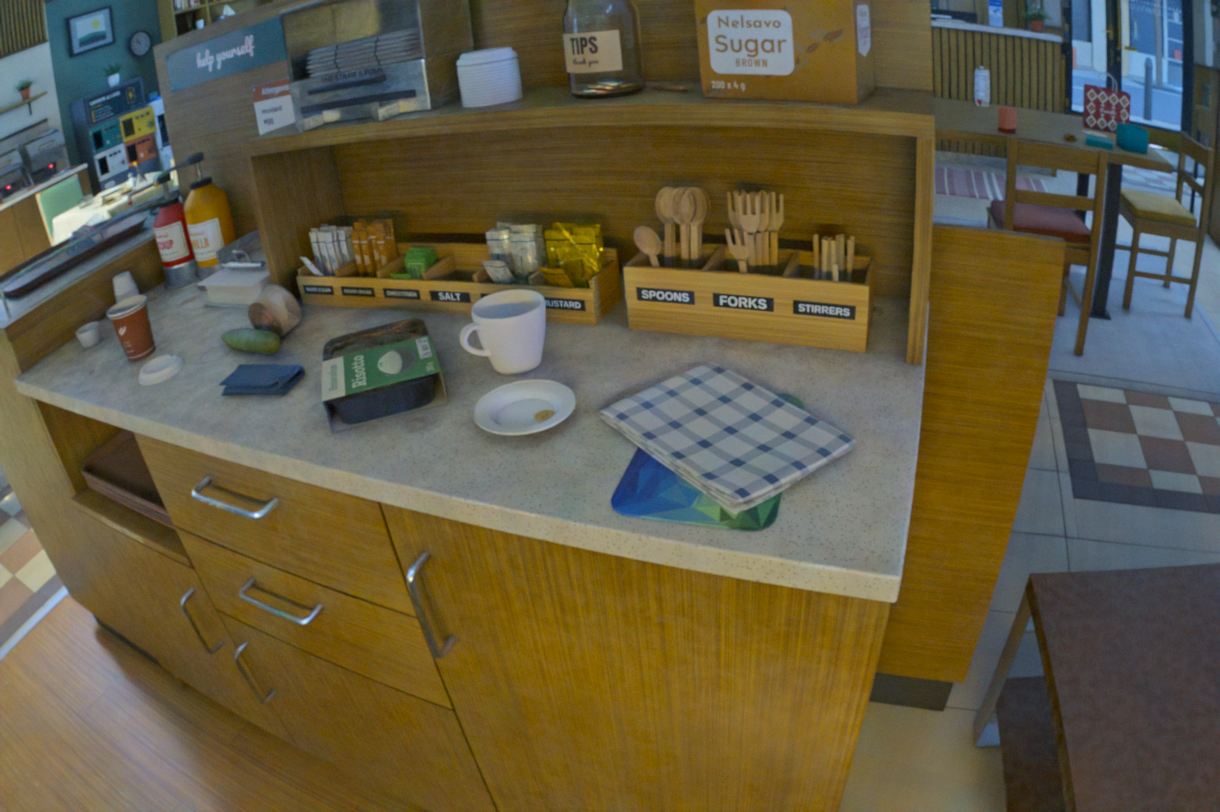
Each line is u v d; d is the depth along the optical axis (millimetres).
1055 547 1755
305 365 1002
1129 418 2197
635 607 704
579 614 741
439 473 752
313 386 945
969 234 952
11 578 1957
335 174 1273
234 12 6966
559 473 735
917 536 1222
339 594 915
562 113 862
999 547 1166
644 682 760
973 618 1257
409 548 797
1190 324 2725
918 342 833
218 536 991
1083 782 764
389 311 1134
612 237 1145
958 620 1272
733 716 737
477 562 762
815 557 599
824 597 612
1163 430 2107
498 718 917
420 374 848
